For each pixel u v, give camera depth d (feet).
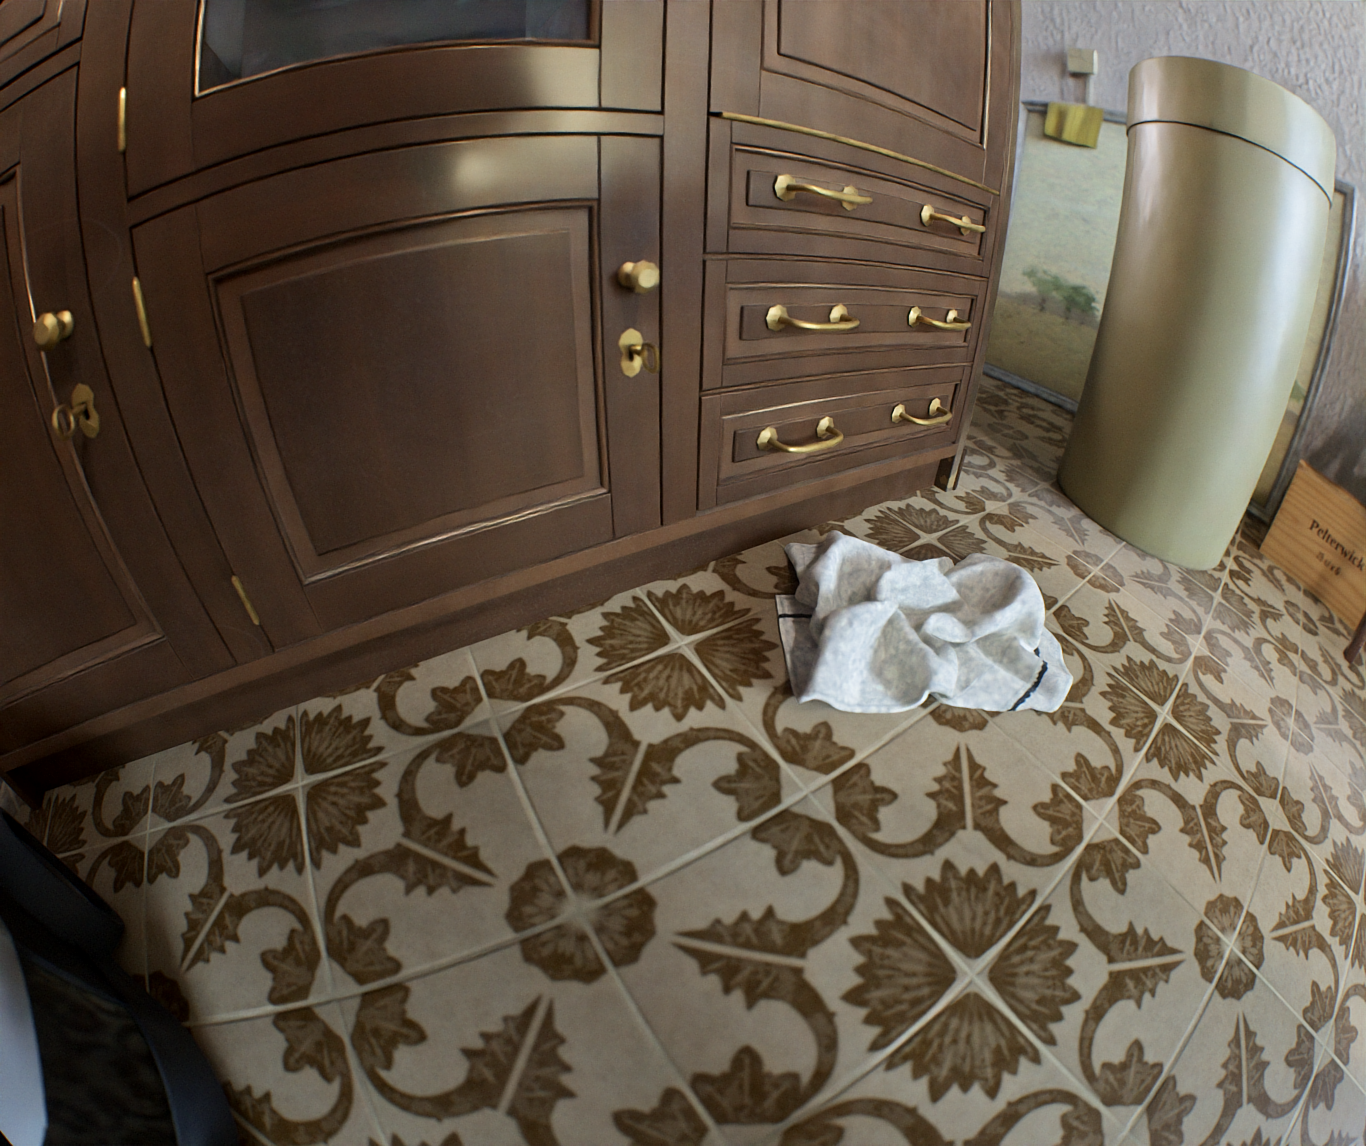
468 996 0.849
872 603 1.609
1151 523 2.238
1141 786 1.228
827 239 1.499
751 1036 0.824
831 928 1.023
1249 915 0.766
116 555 0.824
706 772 1.381
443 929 0.969
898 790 1.322
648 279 1.197
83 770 0.964
